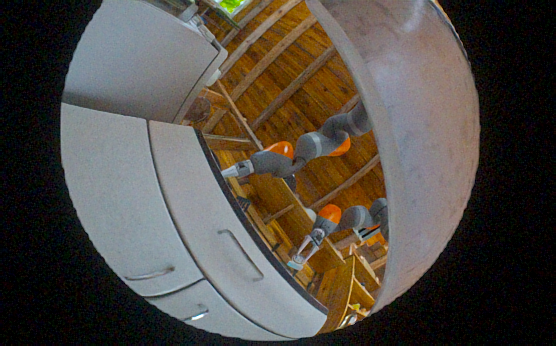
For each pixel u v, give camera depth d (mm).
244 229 320
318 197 1533
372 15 203
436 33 118
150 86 374
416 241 118
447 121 125
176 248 170
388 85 192
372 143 1331
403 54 175
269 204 1085
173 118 543
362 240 915
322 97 1648
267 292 195
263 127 1971
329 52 1512
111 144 185
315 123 1658
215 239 244
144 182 212
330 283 647
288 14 2004
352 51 204
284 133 1824
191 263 166
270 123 1930
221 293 147
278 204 1051
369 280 663
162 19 247
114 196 138
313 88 1709
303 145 710
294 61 1864
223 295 145
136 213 157
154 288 71
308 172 1630
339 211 669
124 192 161
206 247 215
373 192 1249
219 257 214
